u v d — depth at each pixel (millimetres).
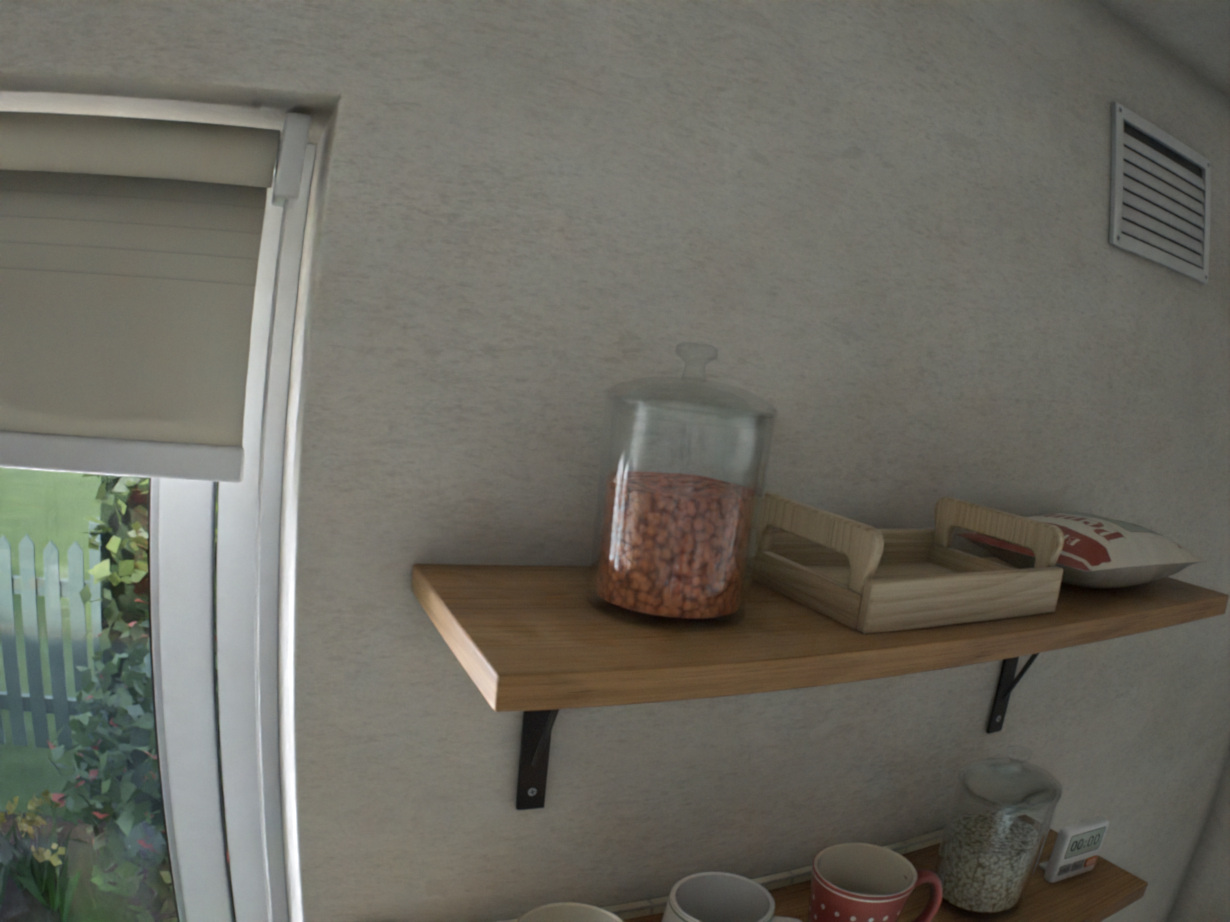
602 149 604
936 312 746
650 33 606
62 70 449
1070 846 738
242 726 714
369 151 540
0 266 517
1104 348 857
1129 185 844
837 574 656
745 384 674
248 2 492
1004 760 881
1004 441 803
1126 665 965
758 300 670
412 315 567
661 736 687
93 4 449
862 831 801
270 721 725
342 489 563
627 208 617
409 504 582
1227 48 803
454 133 561
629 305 627
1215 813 1184
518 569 604
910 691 796
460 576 568
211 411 597
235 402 603
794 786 753
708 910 636
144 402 575
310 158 681
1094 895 711
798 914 707
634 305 629
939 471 770
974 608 566
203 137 533
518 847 649
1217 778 1182
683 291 643
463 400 588
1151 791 1066
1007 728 873
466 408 590
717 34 627
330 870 588
